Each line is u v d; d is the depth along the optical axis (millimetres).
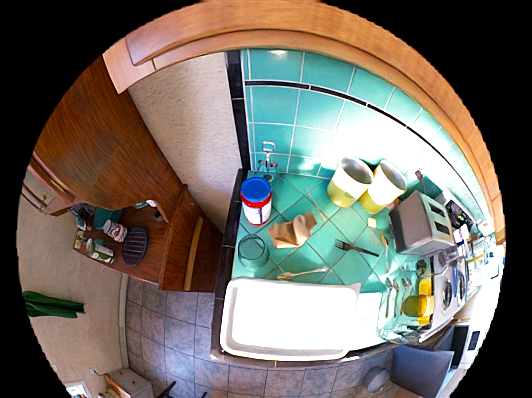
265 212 376
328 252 413
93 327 630
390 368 851
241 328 260
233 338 253
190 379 952
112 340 831
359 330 330
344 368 959
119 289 1130
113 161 220
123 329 1059
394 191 313
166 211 513
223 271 397
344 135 310
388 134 245
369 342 312
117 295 1085
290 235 418
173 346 1069
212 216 925
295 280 391
